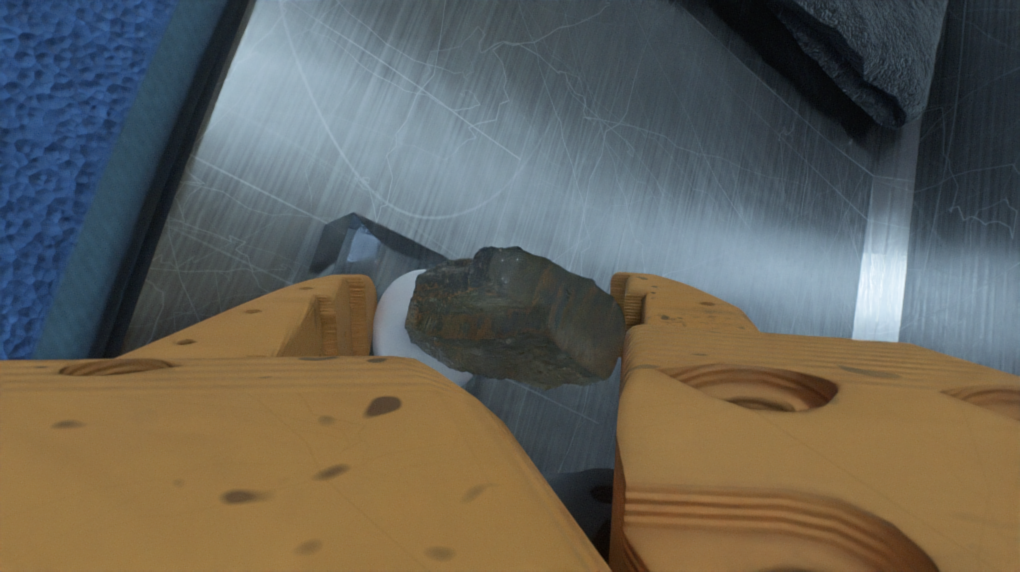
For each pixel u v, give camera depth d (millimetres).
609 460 145
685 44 175
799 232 193
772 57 196
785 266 188
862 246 211
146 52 99
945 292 196
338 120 120
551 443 137
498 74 141
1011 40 213
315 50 119
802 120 201
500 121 140
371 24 126
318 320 84
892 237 212
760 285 181
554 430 138
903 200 215
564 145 149
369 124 123
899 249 210
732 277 175
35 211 89
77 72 94
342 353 90
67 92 93
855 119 217
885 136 224
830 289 199
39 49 92
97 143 94
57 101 92
